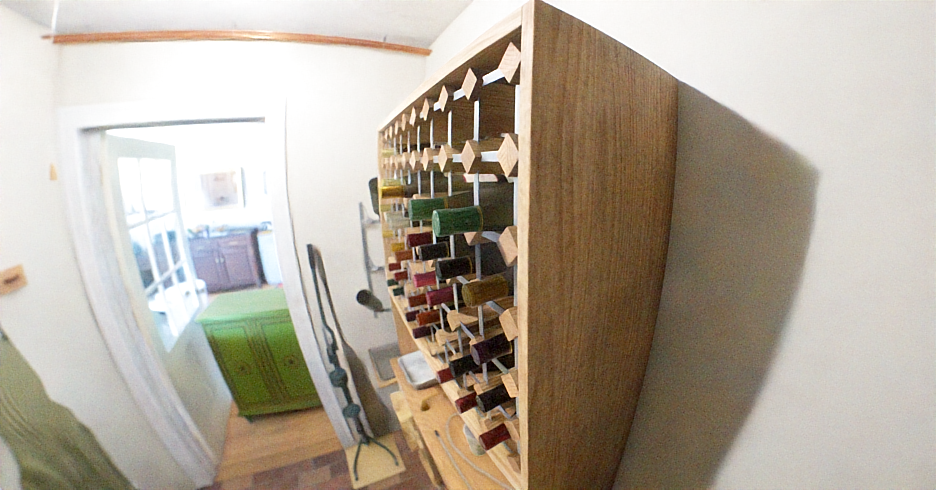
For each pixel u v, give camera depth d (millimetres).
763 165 317
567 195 266
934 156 150
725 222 367
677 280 435
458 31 1010
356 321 1301
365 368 1345
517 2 693
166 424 566
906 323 176
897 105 175
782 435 284
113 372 414
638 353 443
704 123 375
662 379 461
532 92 221
